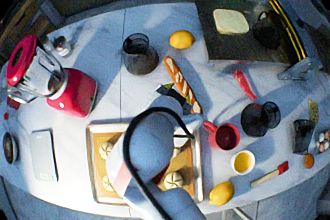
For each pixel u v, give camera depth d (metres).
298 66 0.478
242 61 0.523
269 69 0.633
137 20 0.690
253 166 0.567
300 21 0.418
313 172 0.536
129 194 0.212
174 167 0.573
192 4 0.703
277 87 0.618
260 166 0.566
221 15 0.536
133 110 0.617
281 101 0.607
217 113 0.607
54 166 0.570
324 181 1.261
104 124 0.591
